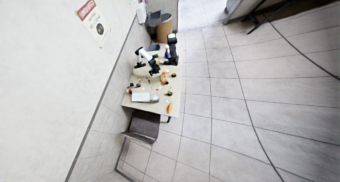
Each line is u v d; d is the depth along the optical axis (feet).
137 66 4.853
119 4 3.387
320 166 2.342
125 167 4.795
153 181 3.810
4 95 1.218
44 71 1.651
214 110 3.756
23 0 1.204
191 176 3.171
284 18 3.936
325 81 2.825
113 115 3.935
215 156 3.048
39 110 1.651
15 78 1.310
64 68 1.965
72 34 2.002
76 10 1.971
